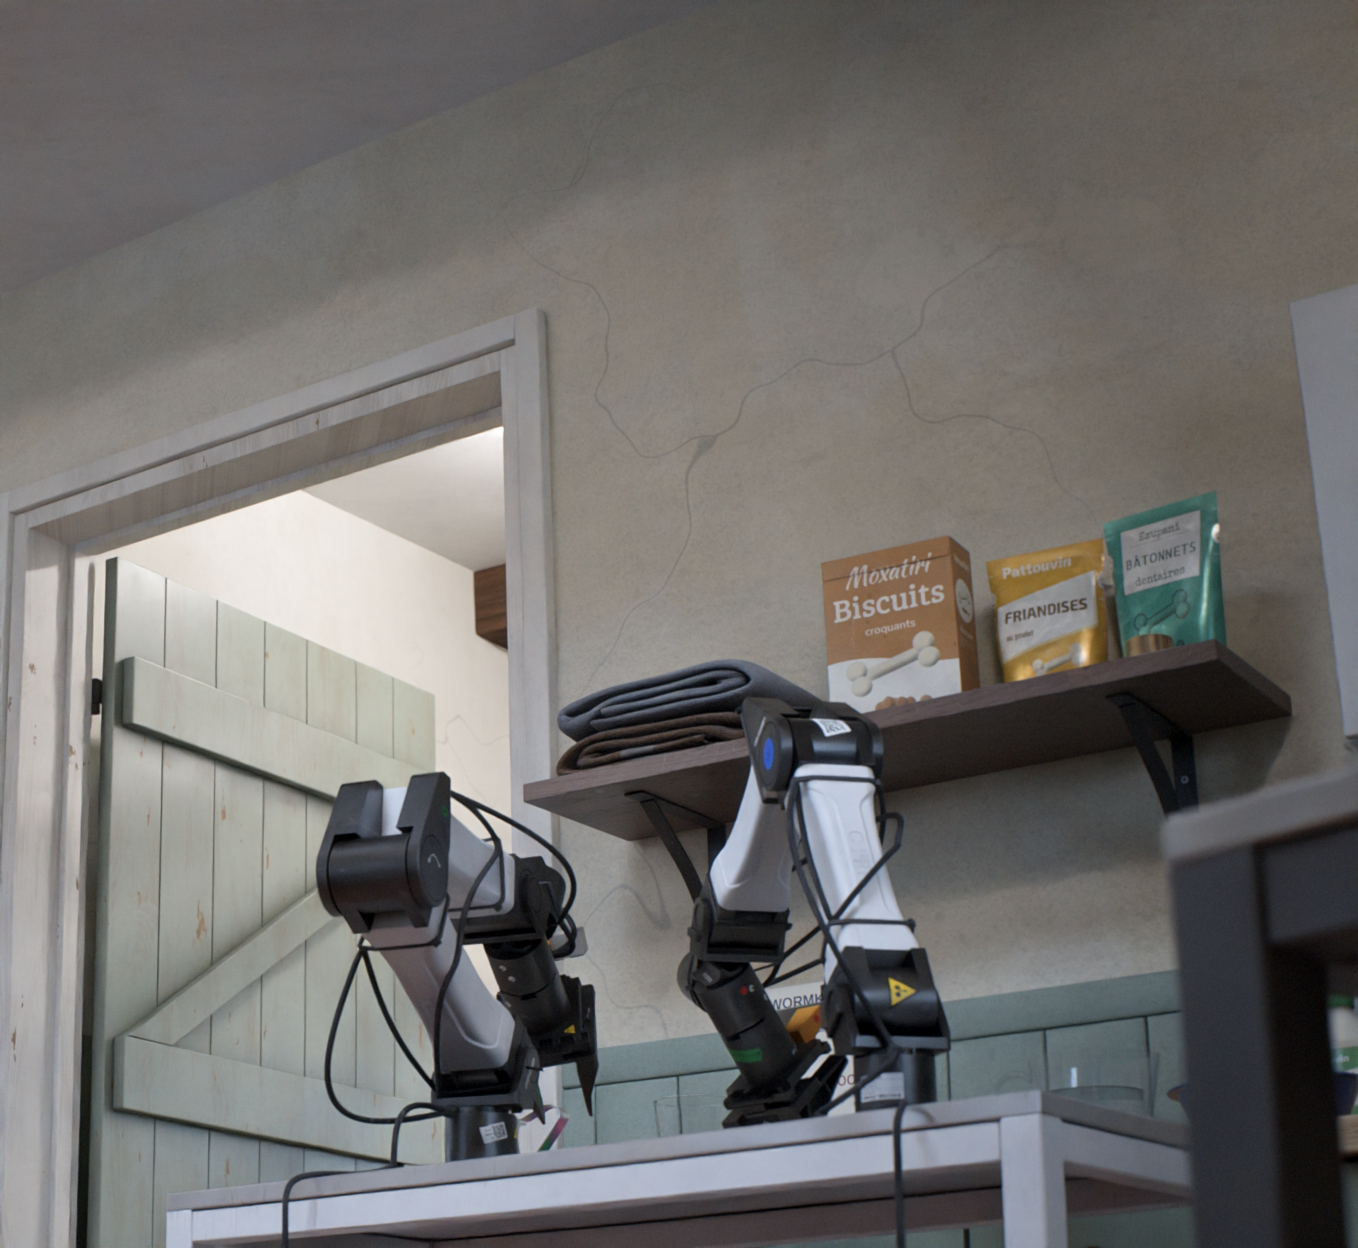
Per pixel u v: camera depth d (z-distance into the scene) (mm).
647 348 3123
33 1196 3624
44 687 3816
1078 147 2759
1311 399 2350
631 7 3178
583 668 3093
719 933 2277
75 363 3866
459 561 5101
